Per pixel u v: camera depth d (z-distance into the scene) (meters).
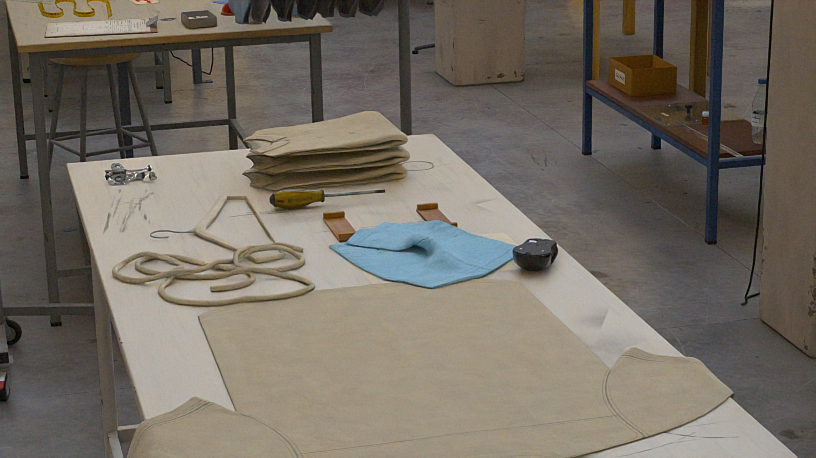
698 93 7.137
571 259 3.156
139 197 3.577
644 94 6.814
